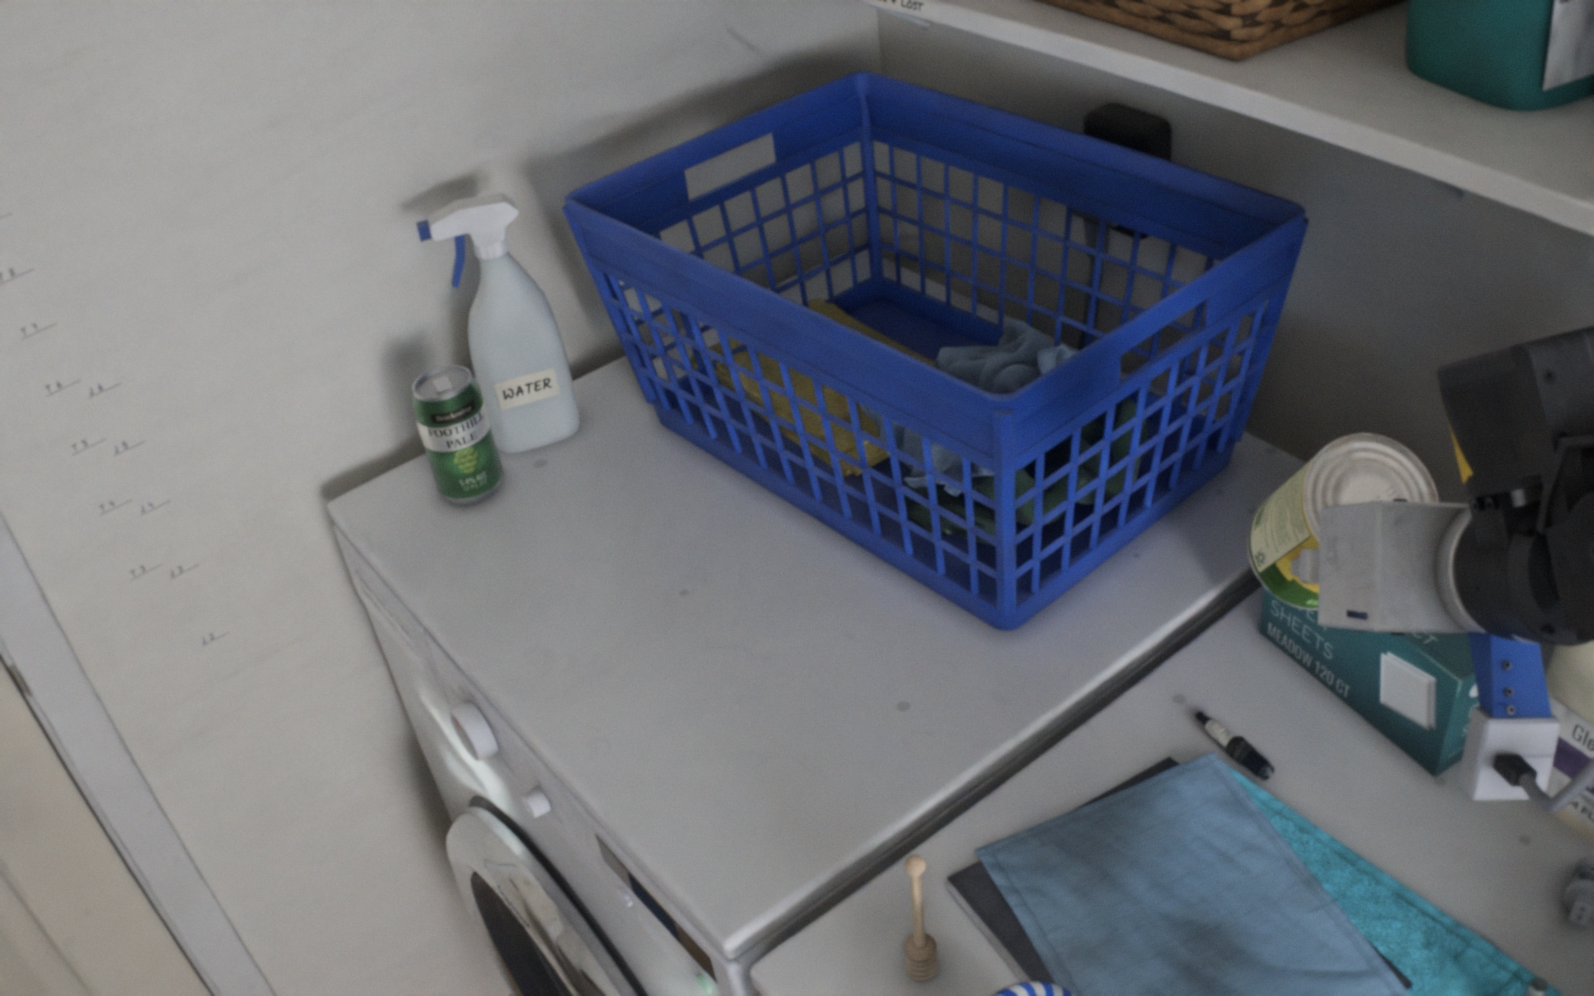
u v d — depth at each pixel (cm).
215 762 145.3
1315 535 69.7
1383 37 93.2
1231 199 114.8
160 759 140.6
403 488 135.8
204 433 129.4
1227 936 84.9
